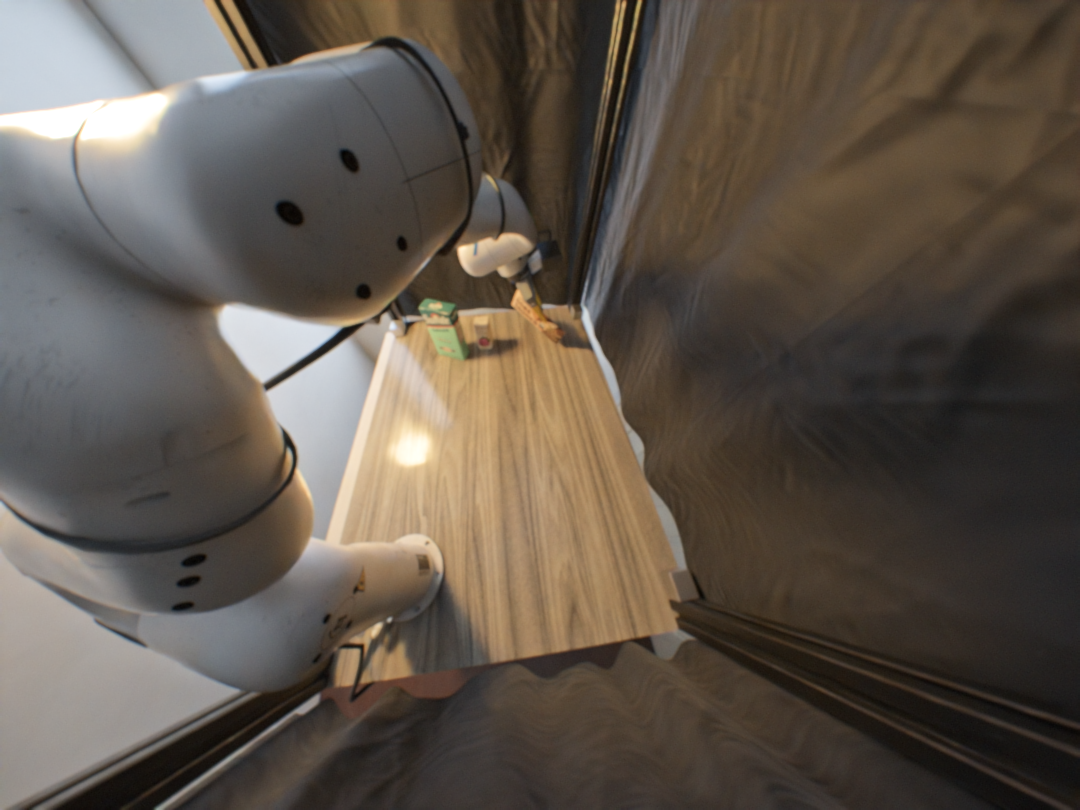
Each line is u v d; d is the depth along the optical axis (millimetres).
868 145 166
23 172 84
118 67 500
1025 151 120
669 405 441
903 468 175
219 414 113
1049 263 111
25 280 83
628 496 495
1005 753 112
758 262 248
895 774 147
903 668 159
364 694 797
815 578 232
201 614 165
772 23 220
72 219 88
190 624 163
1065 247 107
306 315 97
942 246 145
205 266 77
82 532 95
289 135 73
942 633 157
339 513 486
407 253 125
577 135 494
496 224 295
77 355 84
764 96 236
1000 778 113
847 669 171
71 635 376
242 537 131
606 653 848
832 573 219
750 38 238
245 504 129
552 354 723
